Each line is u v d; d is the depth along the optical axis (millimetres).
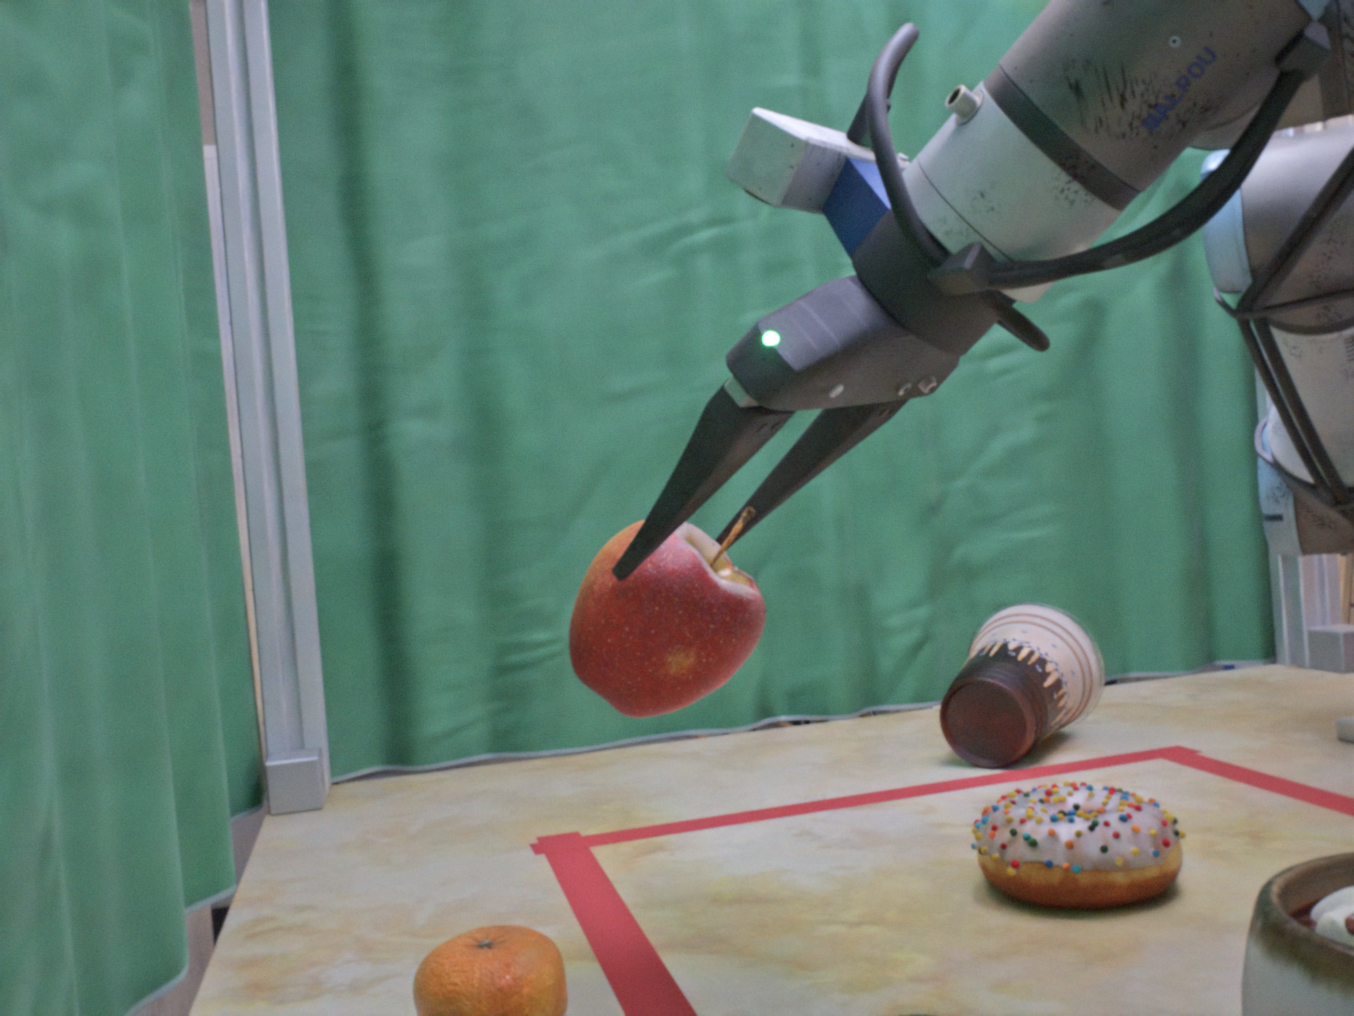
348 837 769
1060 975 474
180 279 740
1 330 361
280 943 582
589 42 999
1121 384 1114
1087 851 531
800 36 1031
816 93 1040
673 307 1010
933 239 408
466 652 976
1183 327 1125
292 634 893
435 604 964
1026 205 390
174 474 646
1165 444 1103
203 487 823
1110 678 1109
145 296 633
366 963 546
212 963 562
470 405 981
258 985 530
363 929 593
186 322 812
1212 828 644
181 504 650
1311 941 274
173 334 653
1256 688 1016
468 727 975
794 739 962
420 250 967
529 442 977
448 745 965
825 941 529
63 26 496
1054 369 1089
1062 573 1088
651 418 1008
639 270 1007
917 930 533
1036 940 511
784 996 475
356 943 574
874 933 534
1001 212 393
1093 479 1105
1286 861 583
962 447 1080
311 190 946
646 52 1008
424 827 779
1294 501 781
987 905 557
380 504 960
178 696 639
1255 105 416
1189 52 362
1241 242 619
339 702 943
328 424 948
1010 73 390
